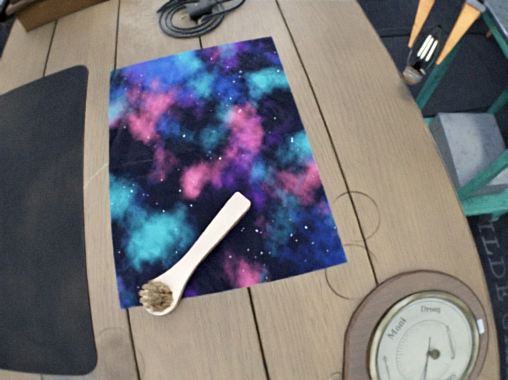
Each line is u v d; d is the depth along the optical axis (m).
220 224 0.389
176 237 0.398
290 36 0.521
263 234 0.395
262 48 0.509
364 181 0.417
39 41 0.560
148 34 0.537
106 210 0.416
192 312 0.365
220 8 0.554
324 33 0.520
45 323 0.356
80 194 0.423
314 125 0.452
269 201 0.410
